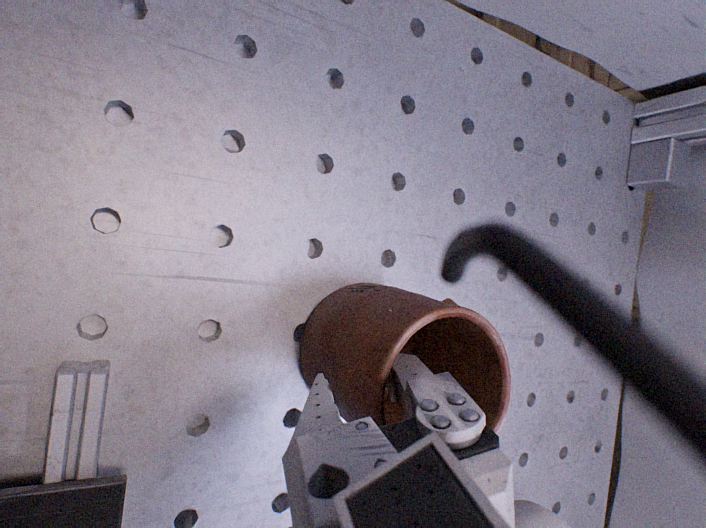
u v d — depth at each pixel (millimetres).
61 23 185
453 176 298
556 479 377
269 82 231
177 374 218
